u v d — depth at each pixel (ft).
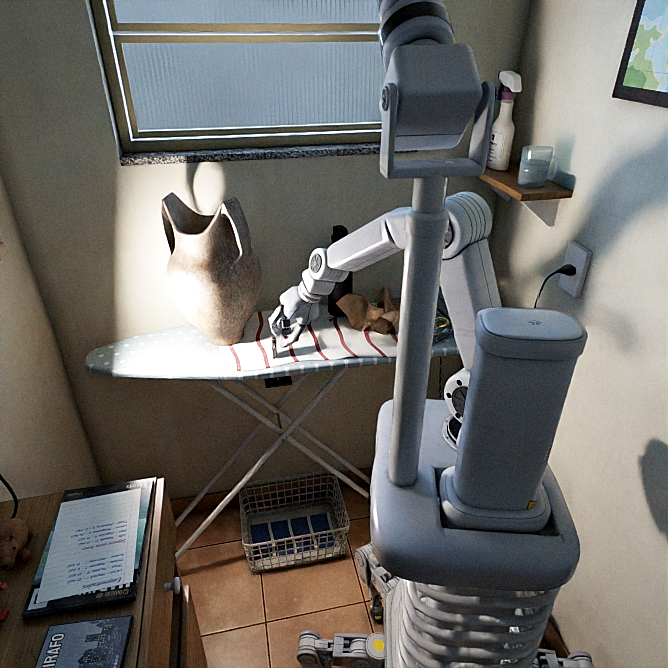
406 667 3.629
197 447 6.125
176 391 5.668
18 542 2.985
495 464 2.626
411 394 2.659
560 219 4.329
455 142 2.231
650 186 3.395
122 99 4.326
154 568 3.034
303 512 6.589
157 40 4.201
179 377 4.352
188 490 6.439
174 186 4.583
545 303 4.664
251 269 4.276
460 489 2.813
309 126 4.770
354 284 5.455
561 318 2.389
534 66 4.461
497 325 2.335
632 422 3.780
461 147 4.947
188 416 5.871
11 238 4.312
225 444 6.190
